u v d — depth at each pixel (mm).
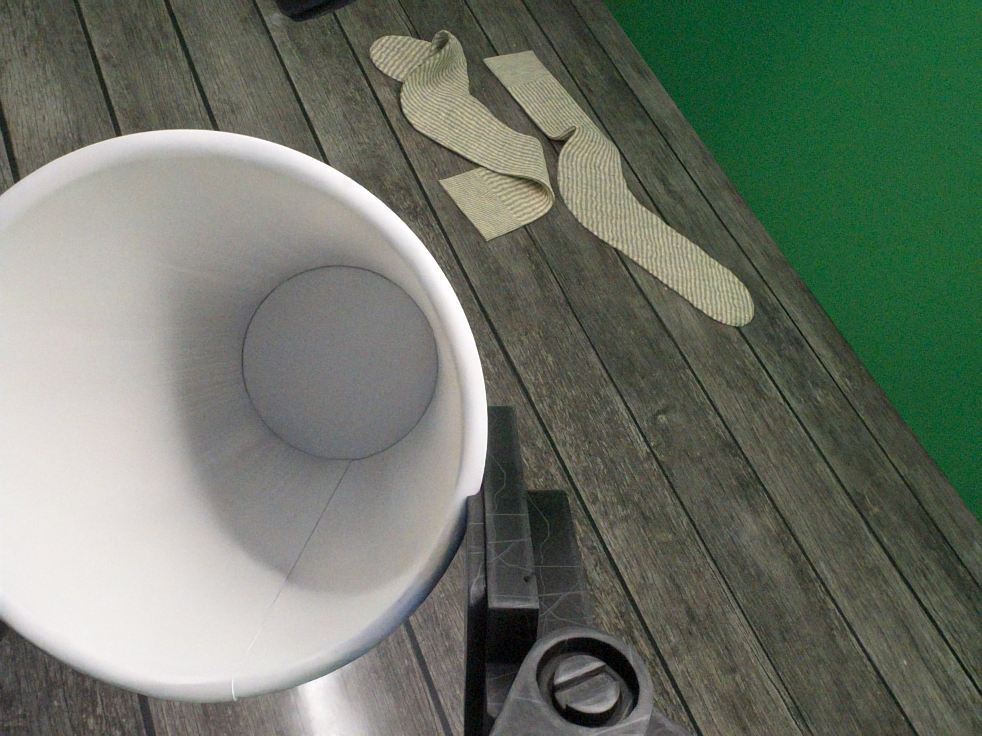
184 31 631
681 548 532
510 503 80
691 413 607
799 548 572
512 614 67
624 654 65
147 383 126
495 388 549
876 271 690
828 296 740
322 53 681
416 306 161
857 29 657
